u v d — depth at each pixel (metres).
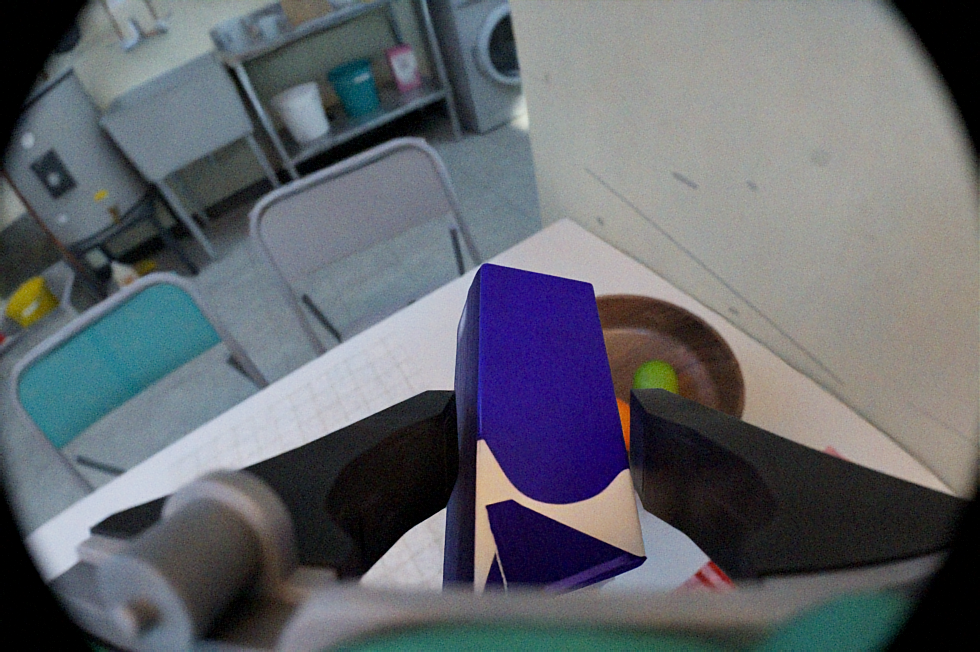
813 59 0.316
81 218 1.842
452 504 0.132
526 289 0.154
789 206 0.409
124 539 0.056
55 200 1.740
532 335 0.141
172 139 1.886
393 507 0.097
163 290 0.834
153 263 2.452
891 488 0.060
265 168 2.219
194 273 2.311
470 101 2.582
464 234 1.059
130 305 0.818
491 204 2.185
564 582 0.096
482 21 2.296
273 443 0.571
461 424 0.137
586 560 0.101
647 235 0.623
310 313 1.903
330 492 0.072
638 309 0.534
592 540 0.104
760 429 0.089
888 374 0.396
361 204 0.994
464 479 0.120
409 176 1.003
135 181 2.023
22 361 0.725
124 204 1.964
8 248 2.090
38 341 1.967
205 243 2.260
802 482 0.066
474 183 2.350
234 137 2.036
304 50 2.454
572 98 0.603
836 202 0.364
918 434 0.391
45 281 2.121
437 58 2.347
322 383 0.624
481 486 0.107
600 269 0.671
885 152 0.305
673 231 0.573
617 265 0.670
